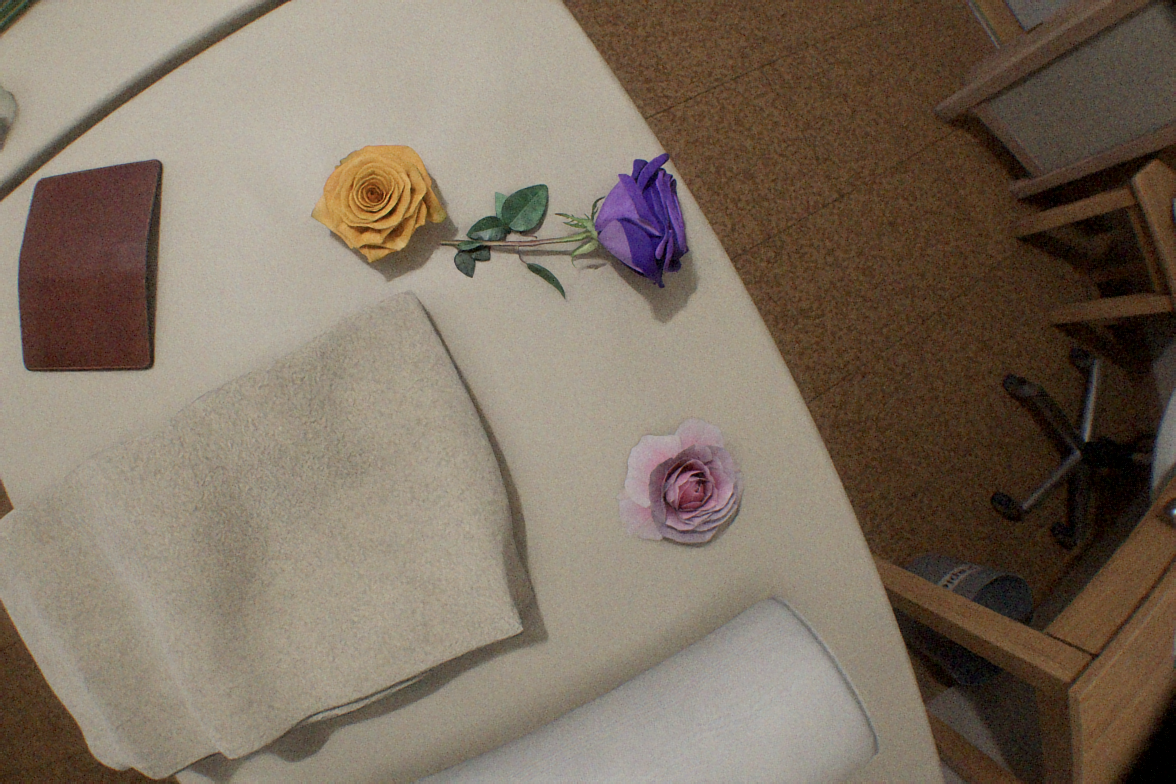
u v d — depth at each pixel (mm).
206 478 463
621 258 504
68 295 537
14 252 554
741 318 550
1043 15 1095
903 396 1166
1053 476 1048
